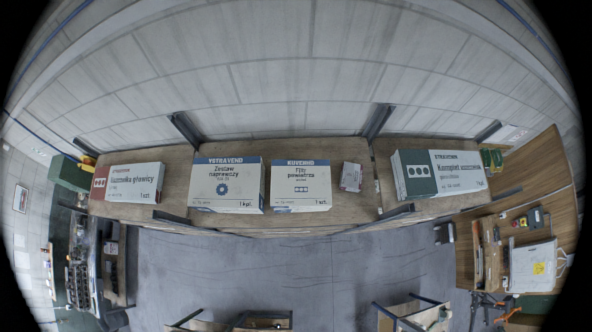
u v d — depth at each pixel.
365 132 1.090
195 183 0.881
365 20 0.481
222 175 0.893
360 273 2.366
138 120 0.886
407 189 0.912
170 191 1.033
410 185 0.918
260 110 0.930
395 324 1.559
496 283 1.311
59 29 0.215
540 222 0.842
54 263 1.152
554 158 0.715
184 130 0.943
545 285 0.519
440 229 2.395
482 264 1.685
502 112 0.789
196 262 2.431
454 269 2.260
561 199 0.602
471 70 0.575
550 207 0.752
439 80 0.682
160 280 2.307
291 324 1.745
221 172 0.898
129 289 2.202
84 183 1.315
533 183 1.031
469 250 2.036
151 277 2.312
